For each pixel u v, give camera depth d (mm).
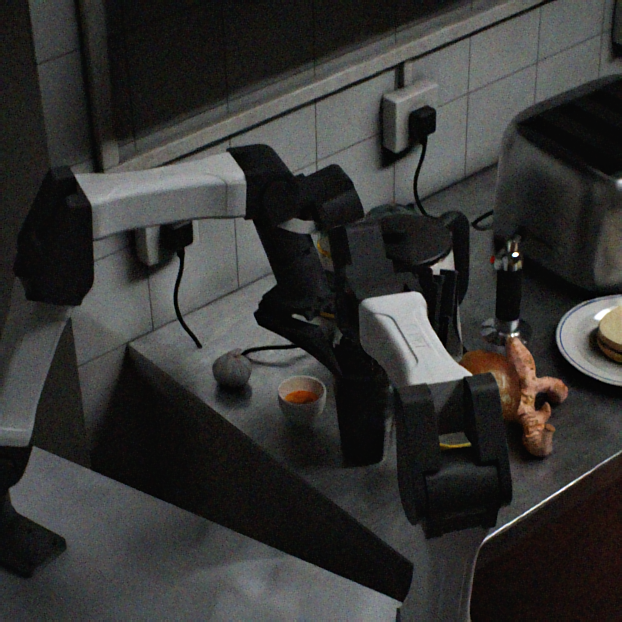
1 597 1929
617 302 2321
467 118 2558
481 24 2453
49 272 1792
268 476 2132
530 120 2379
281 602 1916
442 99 2498
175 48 2108
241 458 2200
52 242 1779
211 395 2198
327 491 2045
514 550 2105
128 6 2028
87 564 1970
